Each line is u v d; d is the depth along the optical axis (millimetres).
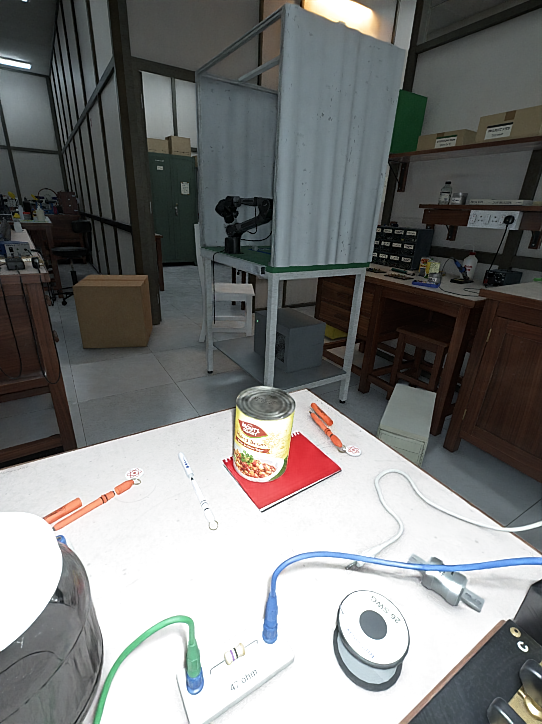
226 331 3151
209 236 2261
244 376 2554
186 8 2789
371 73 1495
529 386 1472
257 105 2133
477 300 1637
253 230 2409
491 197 2091
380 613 284
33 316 1348
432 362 2620
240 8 2978
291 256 1622
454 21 4788
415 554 355
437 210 2153
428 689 268
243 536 386
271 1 3079
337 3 3374
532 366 1450
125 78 2729
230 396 2276
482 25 1960
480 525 409
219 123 2063
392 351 2805
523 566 366
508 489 1597
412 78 2369
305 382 1996
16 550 208
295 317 2199
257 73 1885
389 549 378
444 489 465
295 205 1538
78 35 3905
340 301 2425
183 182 6460
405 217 2606
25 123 7707
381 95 1554
